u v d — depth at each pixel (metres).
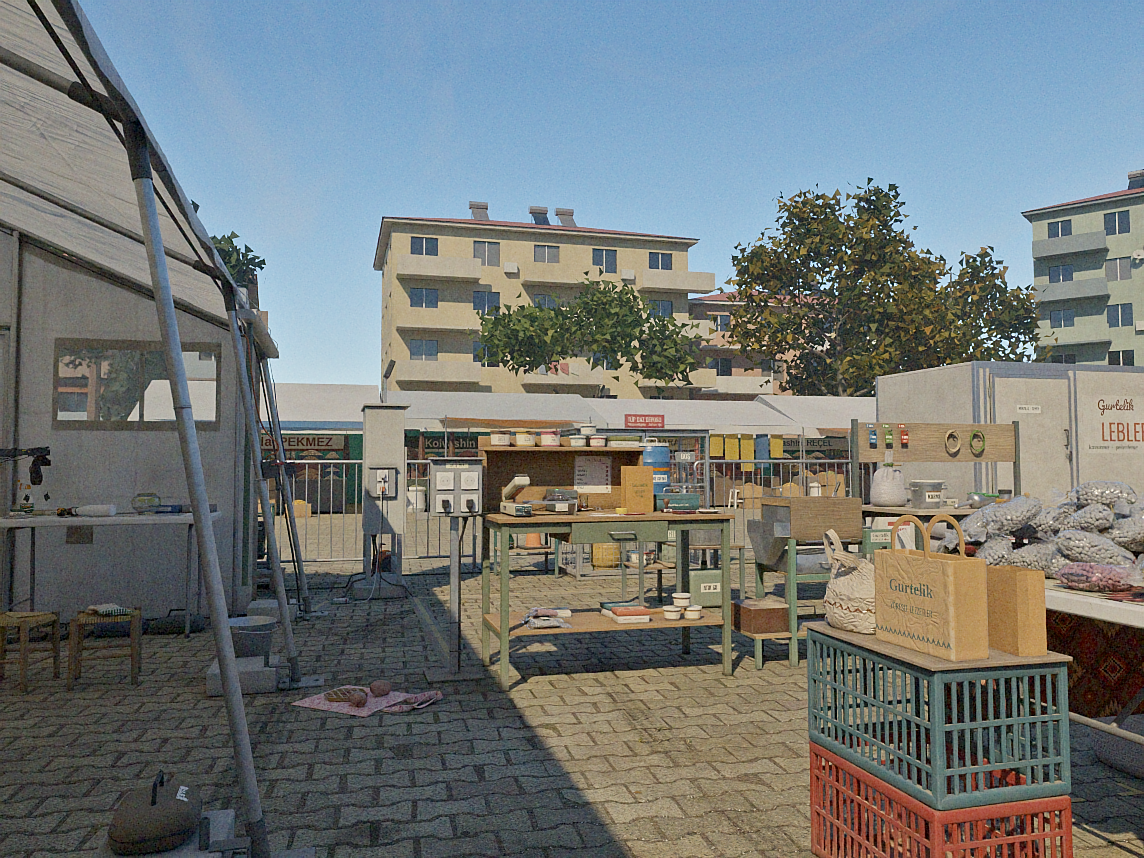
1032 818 2.069
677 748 3.225
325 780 2.907
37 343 5.794
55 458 5.791
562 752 3.182
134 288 5.918
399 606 6.475
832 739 2.264
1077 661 2.602
